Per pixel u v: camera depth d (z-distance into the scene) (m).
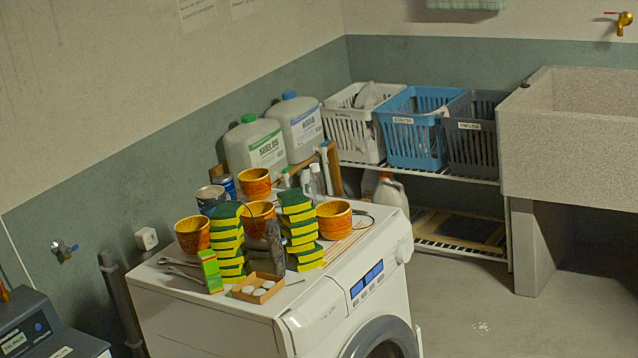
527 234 3.098
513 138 2.890
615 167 2.705
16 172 2.401
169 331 2.101
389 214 2.221
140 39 2.774
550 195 2.899
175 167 2.993
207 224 2.140
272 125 3.143
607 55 3.145
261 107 3.379
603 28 3.108
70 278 2.622
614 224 3.438
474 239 3.561
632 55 3.084
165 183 2.958
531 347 2.910
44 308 2.294
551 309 3.114
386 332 2.152
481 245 3.481
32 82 2.415
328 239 2.123
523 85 3.076
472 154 3.287
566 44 3.227
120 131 2.747
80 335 2.288
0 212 2.364
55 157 2.524
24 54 2.377
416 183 3.969
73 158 2.586
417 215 4.049
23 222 2.441
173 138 2.967
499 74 3.461
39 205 2.488
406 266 3.602
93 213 2.682
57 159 2.531
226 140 3.084
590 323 2.983
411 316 3.227
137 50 2.769
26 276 2.468
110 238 2.758
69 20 2.506
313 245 1.986
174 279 2.052
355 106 3.847
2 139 2.345
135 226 2.853
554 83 3.277
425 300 3.321
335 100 3.765
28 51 2.388
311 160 3.374
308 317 1.849
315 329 1.863
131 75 2.760
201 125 3.086
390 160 3.548
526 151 2.881
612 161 2.702
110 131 2.709
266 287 1.924
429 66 3.646
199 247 2.138
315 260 1.998
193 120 3.046
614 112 3.176
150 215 2.910
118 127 2.737
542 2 3.210
